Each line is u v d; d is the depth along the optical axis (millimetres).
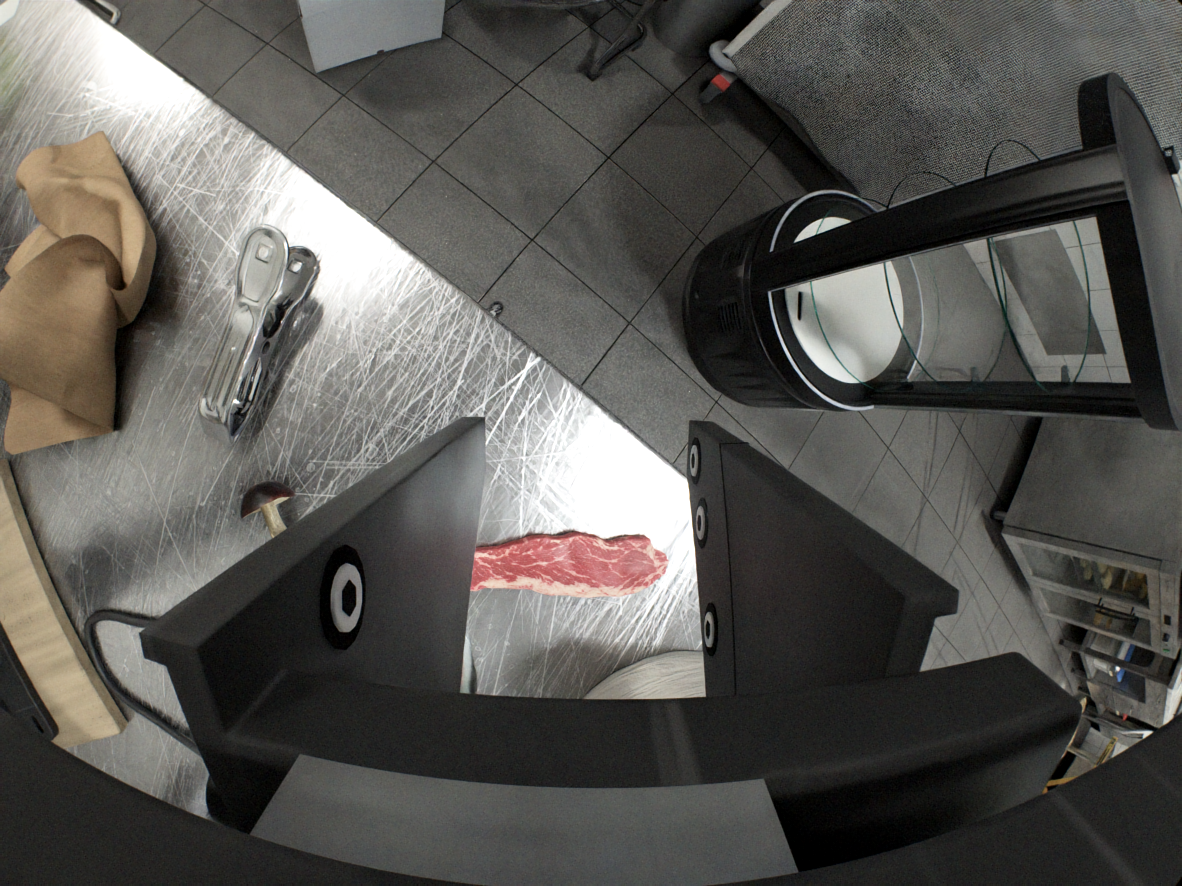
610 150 1199
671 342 1281
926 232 563
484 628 334
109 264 202
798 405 1101
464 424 89
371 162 1044
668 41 1190
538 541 329
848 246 711
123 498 258
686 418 1307
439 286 310
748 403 1284
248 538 286
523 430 332
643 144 1222
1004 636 1901
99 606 253
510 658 340
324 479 299
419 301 307
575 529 346
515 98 1121
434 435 78
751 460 65
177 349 264
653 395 1277
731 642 64
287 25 929
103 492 252
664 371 1281
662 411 1287
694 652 377
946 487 1636
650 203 1239
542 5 886
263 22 907
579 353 1218
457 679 74
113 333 235
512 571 326
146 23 788
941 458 1614
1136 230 292
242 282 230
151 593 266
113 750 253
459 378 318
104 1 251
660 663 358
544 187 1162
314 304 289
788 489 52
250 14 890
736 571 64
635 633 365
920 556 1620
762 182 1326
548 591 334
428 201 1091
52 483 238
